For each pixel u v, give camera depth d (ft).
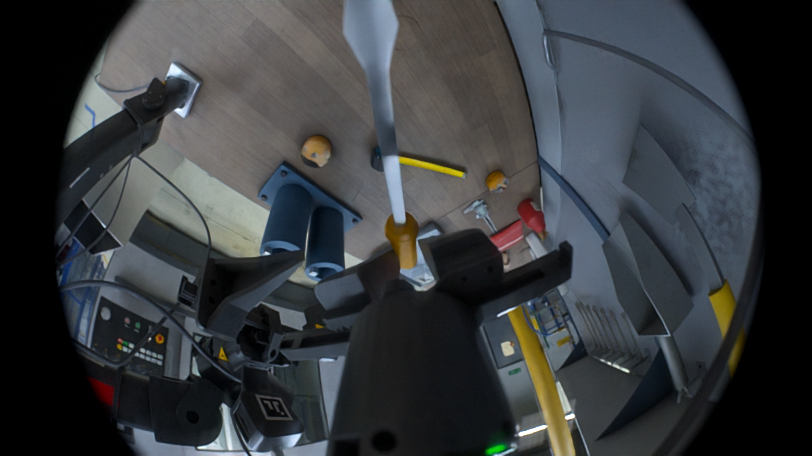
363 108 1.076
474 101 1.166
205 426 0.189
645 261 0.518
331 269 1.433
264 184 1.266
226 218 4.496
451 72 0.993
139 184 1.523
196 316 0.234
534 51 0.745
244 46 0.568
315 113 1.017
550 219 2.244
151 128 0.356
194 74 0.522
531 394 13.808
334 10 0.597
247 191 1.256
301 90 0.886
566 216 1.730
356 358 0.173
